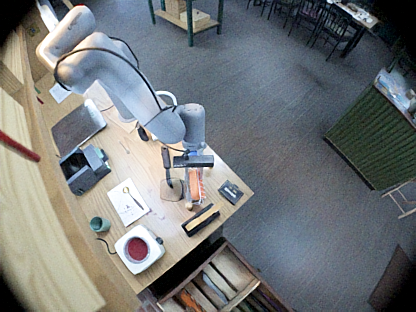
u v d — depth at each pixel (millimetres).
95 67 327
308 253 1448
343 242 1474
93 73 334
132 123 852
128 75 370
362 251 1428
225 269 934
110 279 161
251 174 1732
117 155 802
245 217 1577
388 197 1642
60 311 95
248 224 1554
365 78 2432
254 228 1540
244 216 1580
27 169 178
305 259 1428
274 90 2163
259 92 2139
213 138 1873
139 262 562
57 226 173
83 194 727
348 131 1541
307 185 1697
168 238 674
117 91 386
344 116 1486
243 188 756
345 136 1603
